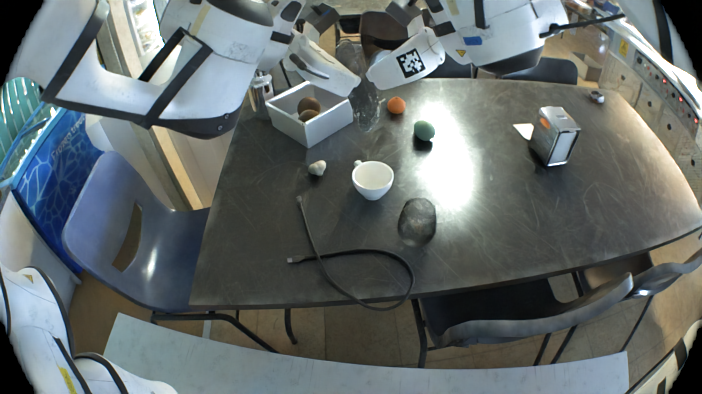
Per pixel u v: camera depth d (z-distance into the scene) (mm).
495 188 841
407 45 403
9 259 855
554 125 805
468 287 660
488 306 931
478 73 2862
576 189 825
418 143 978
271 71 3034
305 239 762
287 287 680
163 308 941
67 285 1404
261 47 336
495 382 519
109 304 1419
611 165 891
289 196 856
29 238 1070
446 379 535
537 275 660
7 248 849
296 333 1347
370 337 1323
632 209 760
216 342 598
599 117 1088
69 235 701
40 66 150
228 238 772
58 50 157
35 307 238
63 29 147
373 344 1302
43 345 216
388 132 1020
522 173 876
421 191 846
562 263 672
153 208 1132
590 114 1099
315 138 978
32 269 283
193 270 1057
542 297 911
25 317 214
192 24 299
